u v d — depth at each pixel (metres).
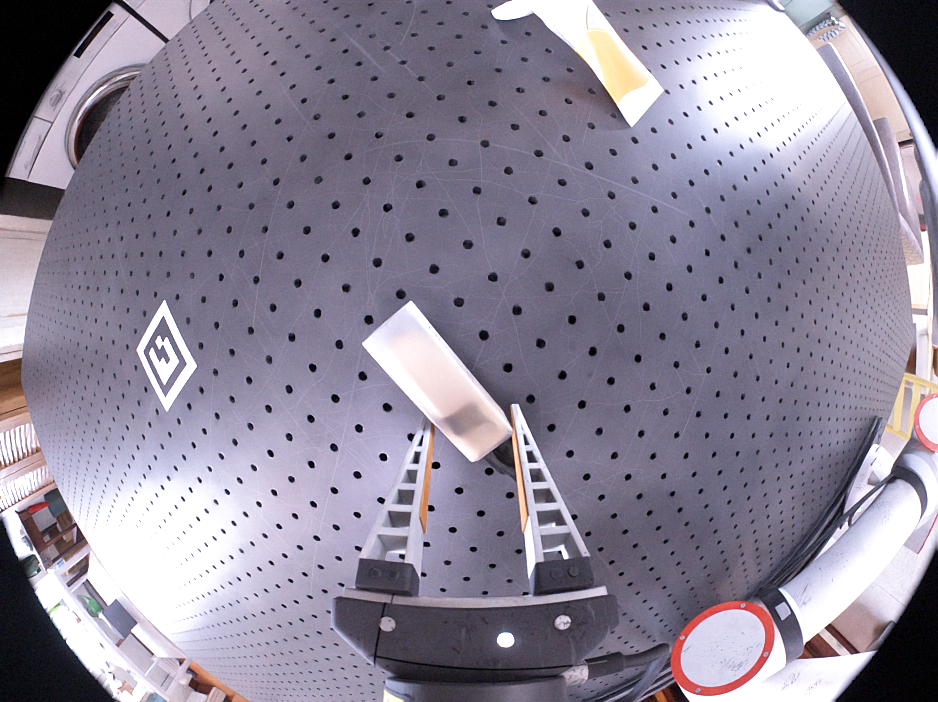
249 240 0.182
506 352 0.199
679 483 0.218
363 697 0.250
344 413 0.199
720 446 0.217
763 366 0.211
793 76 0.170
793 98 0.176
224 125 0.166
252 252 0.183
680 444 0.213
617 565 0.226
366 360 0.196
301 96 0.169
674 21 0.165
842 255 0.204
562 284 0.195
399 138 0.179
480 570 0.219
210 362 0.190
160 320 0.183
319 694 0.251
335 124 0.175
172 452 0.197
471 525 0.212
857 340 0.219
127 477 0.198
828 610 0.092
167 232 0.175
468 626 0.080
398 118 0.177
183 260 0.179
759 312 0.204
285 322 0.190
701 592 0.244
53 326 0.166
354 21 0.160
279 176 0.177
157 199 0.169
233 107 0.164
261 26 0.150
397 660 0.067
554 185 0.187
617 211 0.191
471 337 0.197
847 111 0.173
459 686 0.052
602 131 0.183
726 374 0.209
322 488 0.205
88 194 0.152
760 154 0.187
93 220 0.160
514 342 0.198
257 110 0.168
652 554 0.227
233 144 0.170
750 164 0.188
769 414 0.217
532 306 0.196
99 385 0.184
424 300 0.193
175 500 0.203
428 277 0.191
